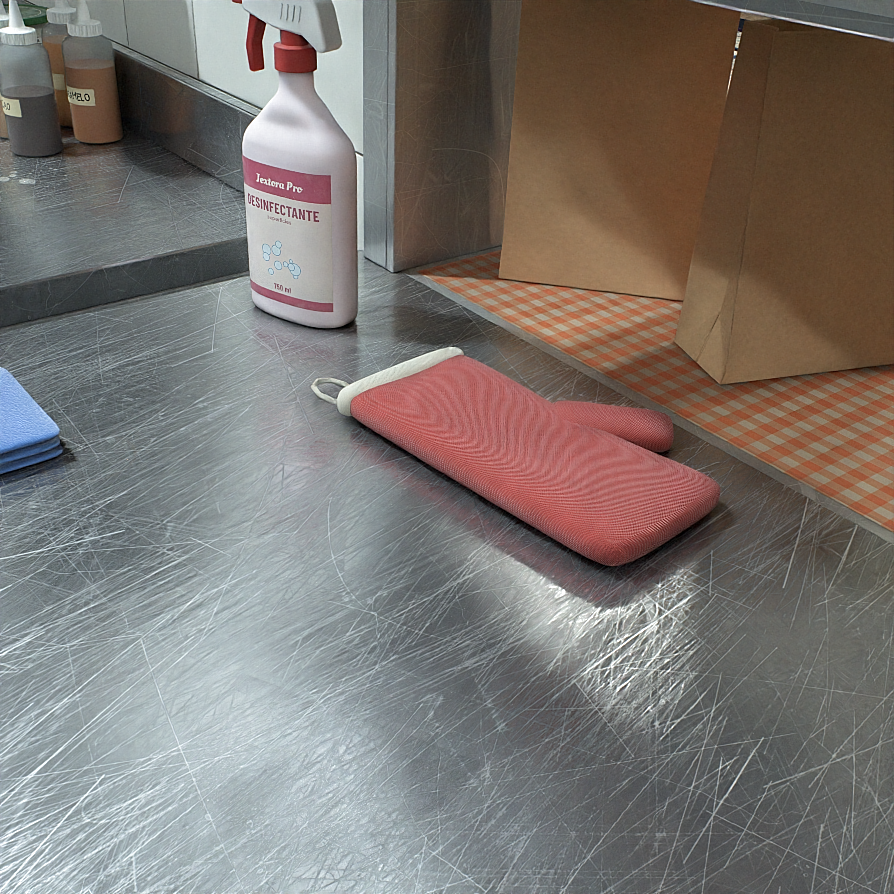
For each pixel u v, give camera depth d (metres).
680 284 1.029
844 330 0.903
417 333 0.959
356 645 0.611
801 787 0.535
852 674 0.606
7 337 0.923
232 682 0.582
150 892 0.473
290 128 0.882
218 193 1.267
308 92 0.879
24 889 0.472
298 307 0.952
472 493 0.746
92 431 0.797
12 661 0.590
